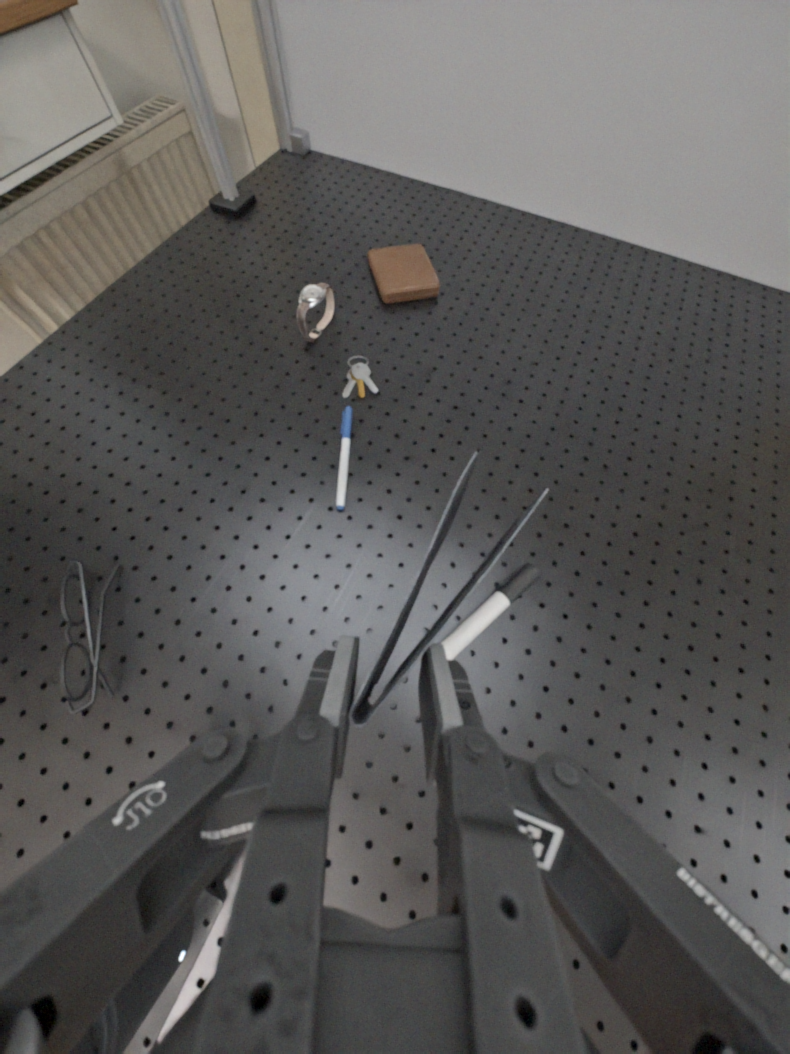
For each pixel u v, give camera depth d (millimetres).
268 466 390
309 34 525
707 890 53
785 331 504
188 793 60
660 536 372
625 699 318
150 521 361
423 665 114
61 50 481
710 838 273
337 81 559
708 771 291
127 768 280
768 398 452
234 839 69
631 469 403
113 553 347
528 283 525
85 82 517
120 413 413
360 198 600
